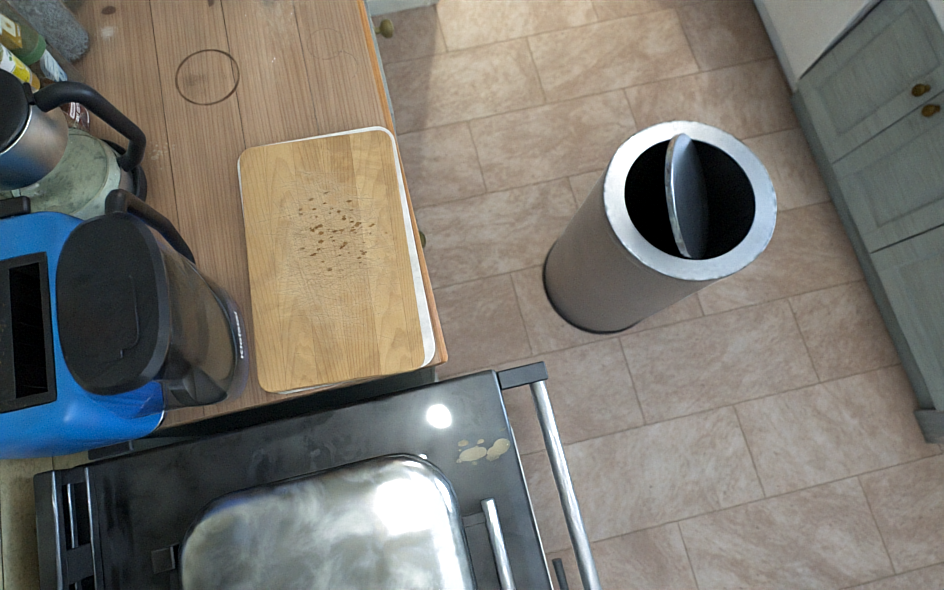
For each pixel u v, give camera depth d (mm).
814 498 1626
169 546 723
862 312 1757
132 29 893
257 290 765
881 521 1612
